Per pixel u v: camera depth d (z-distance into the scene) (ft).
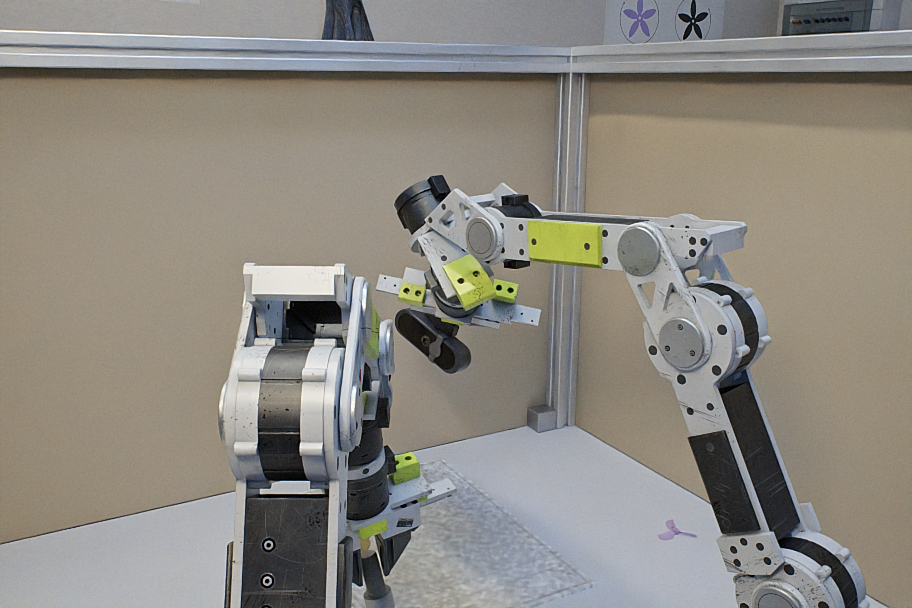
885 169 3.132
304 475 1.687
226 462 4.182
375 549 3.695
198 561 3.625
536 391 5.025
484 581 3.466
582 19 7.034
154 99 3.647
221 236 3.918
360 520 2.741
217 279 3.954
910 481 3.196
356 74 4.054
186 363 3.973
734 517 2.315
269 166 3.952
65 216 3.583
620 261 2.409
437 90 4.276
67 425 3.779
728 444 2.296
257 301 1.798
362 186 4.198
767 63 3.374
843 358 3.384
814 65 3.189
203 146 3.789
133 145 3.648
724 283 2.404
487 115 4.446
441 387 4.693
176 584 3.462
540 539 3.782
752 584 2.332
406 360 4.546
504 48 4.257
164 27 5.449
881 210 3.165
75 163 3.556
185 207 3.811
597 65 4.283
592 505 4.113
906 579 3.261
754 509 2.286
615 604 3.344
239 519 1.706
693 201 3.995
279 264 4.082
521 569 3.552
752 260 3.727
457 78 4.314
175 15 5.466
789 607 2.228
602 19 7.135
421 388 4.632
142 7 5.360
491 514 3.995
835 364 3.420
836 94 3.272
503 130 4.513
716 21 7.766
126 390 3.869
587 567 3.594
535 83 4.543
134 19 5.352
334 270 1.757
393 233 4.338
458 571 3.535
